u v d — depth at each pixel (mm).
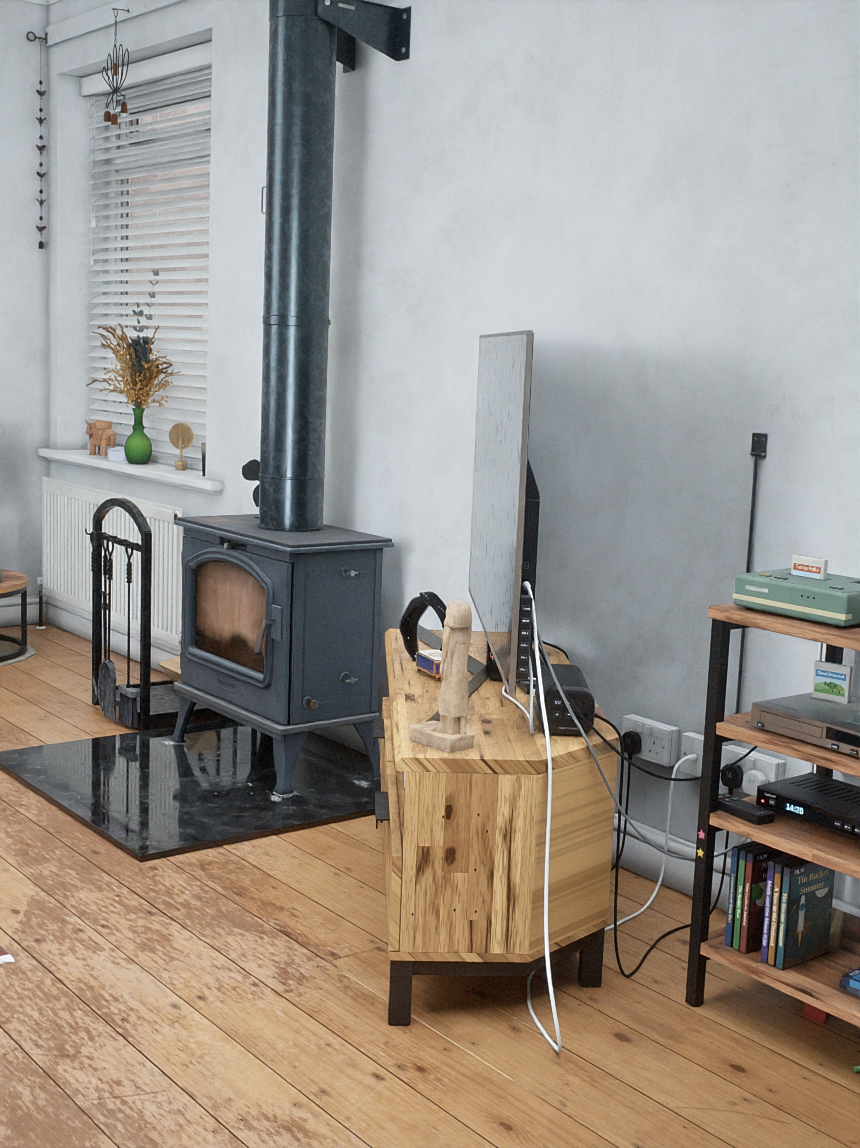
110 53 5243
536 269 3522
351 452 4194
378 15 3845
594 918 2695
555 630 3550
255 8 4452
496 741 2607
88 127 5723
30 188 5699
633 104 3236
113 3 5158
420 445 3933
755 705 2554
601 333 3360
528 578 2649
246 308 4606
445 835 2508
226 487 4778
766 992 2761
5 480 5809
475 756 2504
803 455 2929
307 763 4082
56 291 5744
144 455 5300
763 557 3026
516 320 3592
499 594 2809
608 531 3383
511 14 3535
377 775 3972
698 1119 2289
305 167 3798
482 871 2522
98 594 4643
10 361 5751
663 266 3196
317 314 3879
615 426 3344
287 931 2955
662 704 3282
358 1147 2169
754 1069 2459
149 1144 2154
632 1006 2679
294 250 3827
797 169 2897
